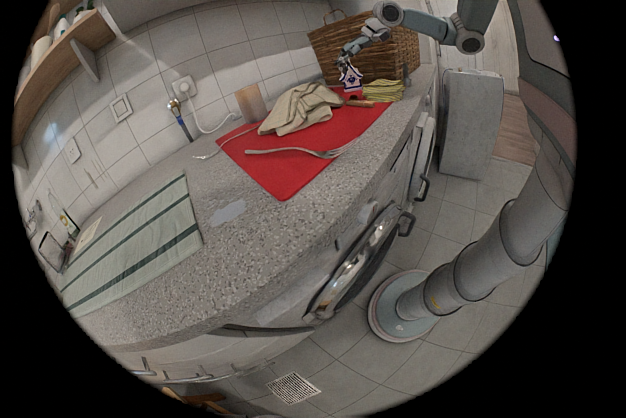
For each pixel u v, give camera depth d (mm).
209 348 81
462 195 731
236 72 624
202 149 423
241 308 82
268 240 129
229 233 145
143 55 369
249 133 395
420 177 520
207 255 123
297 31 759
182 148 524
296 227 135
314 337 396
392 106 295
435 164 1101
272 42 690
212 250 128
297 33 762
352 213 147
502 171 590
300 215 146
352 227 245
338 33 465
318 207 148
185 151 472
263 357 205
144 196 255
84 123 246
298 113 317
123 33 279
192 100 538
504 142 749
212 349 84
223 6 502
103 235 147
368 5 693
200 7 446
